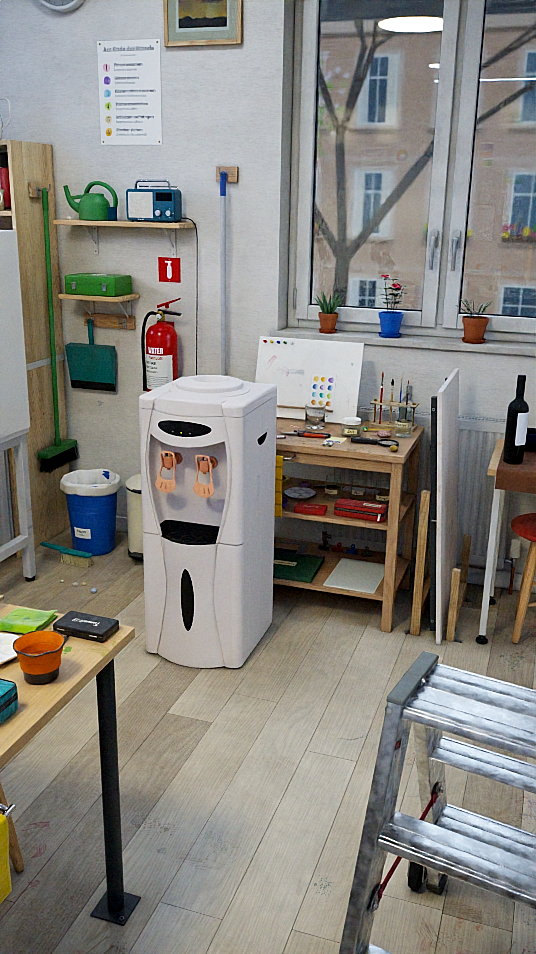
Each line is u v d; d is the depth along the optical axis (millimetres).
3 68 3901
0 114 3820
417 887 2122
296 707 2911
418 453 3613
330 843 2297
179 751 2667
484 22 3370
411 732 2786
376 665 3185
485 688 1642
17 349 3488
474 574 3869
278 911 2074
